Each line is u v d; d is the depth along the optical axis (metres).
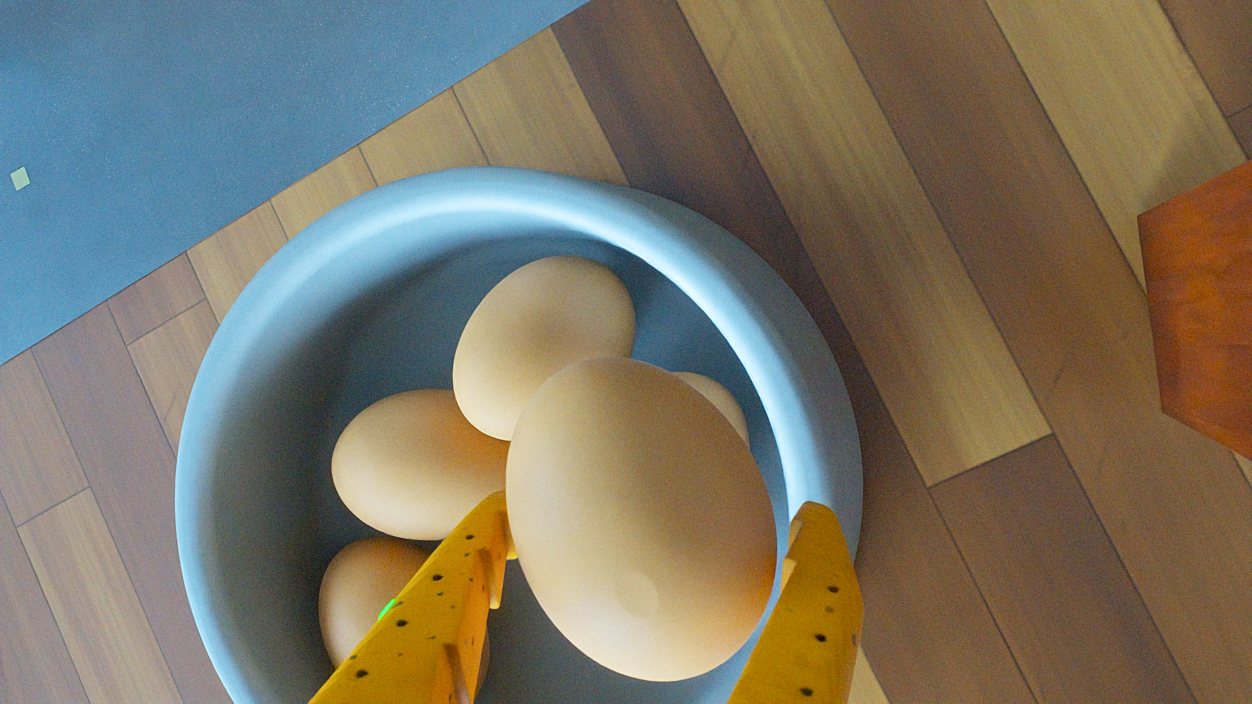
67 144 1.242
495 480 0.251
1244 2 0.253
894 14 0.274
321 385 0.292
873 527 0.280
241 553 0.264
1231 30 0.253
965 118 0.270
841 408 0.254
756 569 0.145
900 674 0.279
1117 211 0.261
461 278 0.290
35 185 1.257
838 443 0.232
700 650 0.145
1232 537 0.257
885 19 0.275
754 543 0.144
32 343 1.265
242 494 0.267
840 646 0.134
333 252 0.243
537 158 0.302
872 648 0.281
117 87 1.221
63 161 1.245
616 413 0.139
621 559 0.136
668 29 0.290
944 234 0.273
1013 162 0.268
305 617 0.278
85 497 0.348
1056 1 0.264
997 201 0.269
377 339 0.297
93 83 1.230
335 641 0.257
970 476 0.273
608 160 0.296
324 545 0.299
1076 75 0.263
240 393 0.256
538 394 0.147
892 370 0.277
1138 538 0.262
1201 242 0.195
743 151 0.286
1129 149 0.260
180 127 1.200
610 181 0.296
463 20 1.103
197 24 1.190
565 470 0.138
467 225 0.254
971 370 0.272
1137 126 0.260
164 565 0.340
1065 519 0.267
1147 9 0.258
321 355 0.283
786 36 0.282
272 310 0.248
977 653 0.274
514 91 0.303
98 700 0.349
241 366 0.252
